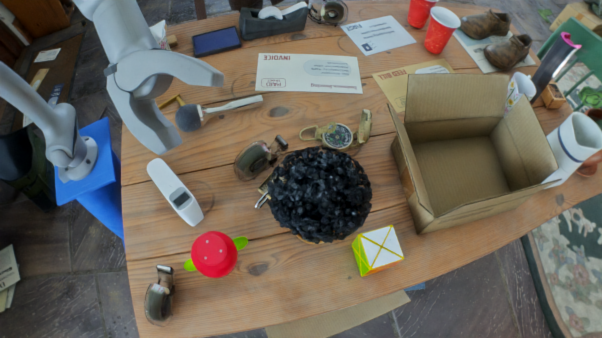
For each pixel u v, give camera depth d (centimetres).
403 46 80.2
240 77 72.1
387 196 60.9
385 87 72.9
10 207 127.0
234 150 63.7
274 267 54.0
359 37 80.2
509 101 67.0
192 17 193.4
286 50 76.7
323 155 45.1
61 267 117.0
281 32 78.8
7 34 168.8
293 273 53.7
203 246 44.2
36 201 116.3
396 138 62.4
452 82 56.1
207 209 57.9
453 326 117.0
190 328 48.0
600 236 135.2
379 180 62.3
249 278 52.8
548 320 114.5
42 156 118.2
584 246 132.2
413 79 54.7
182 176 60.6
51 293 110.6
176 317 48.6
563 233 135.6
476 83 56.9
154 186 59.3
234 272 53.1
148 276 51.4
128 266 51.8
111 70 34.3
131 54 34.2
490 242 57.1
